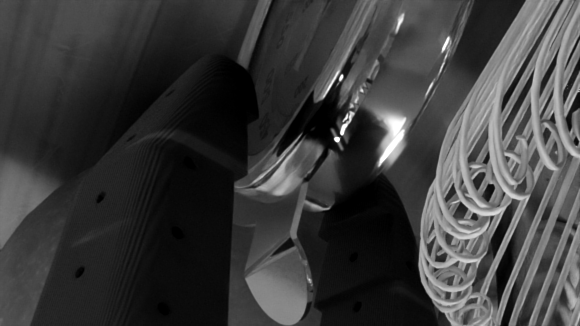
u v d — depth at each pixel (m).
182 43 0.272
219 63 0.177
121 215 0.154
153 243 0.152
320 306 0.192
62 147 0.311
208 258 0.157
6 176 0.325
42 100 0.296
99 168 0.163
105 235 0.154
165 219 0.155
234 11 0.262
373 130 0.174
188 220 0.157
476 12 0.253
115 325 0.144
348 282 0.189
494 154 0.092
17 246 0.274
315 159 0.171
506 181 0.092
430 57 0.172
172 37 0.271
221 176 0.165
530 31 0.094
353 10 0.169
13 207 0.337
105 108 0.295
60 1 0.266
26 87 0.292
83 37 0.275
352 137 0.175
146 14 0.266
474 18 0.255
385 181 0.196
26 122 0.304
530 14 0.103
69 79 0.288
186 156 0.162
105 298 0.147
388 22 0.166
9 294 0.266
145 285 0.148
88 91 0.291
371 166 0.178
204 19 0.265
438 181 0.097
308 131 0.172
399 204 0.195
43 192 0.329
